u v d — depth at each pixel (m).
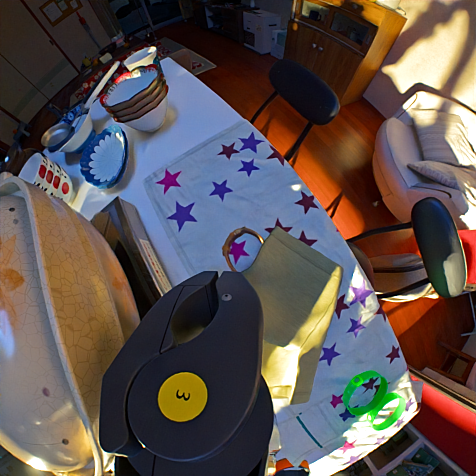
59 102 1.447
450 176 0.382
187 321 0.094
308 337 0.189
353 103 1.085
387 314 0.826
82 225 0.098
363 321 0.207
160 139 0.273
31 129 1.440
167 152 0.267
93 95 0.209
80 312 0.062
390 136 0.594
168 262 0.237
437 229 0.266
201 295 0.107
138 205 0.254
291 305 0.200
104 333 0.074
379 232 0.420
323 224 0.230
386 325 0.201
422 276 0.479
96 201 0.261
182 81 0.302
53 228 0.066
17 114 1.181
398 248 0.885
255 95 1.121
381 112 1.000
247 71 1.188
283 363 0.202
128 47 0.907
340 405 0.186
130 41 0.945
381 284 0.652
